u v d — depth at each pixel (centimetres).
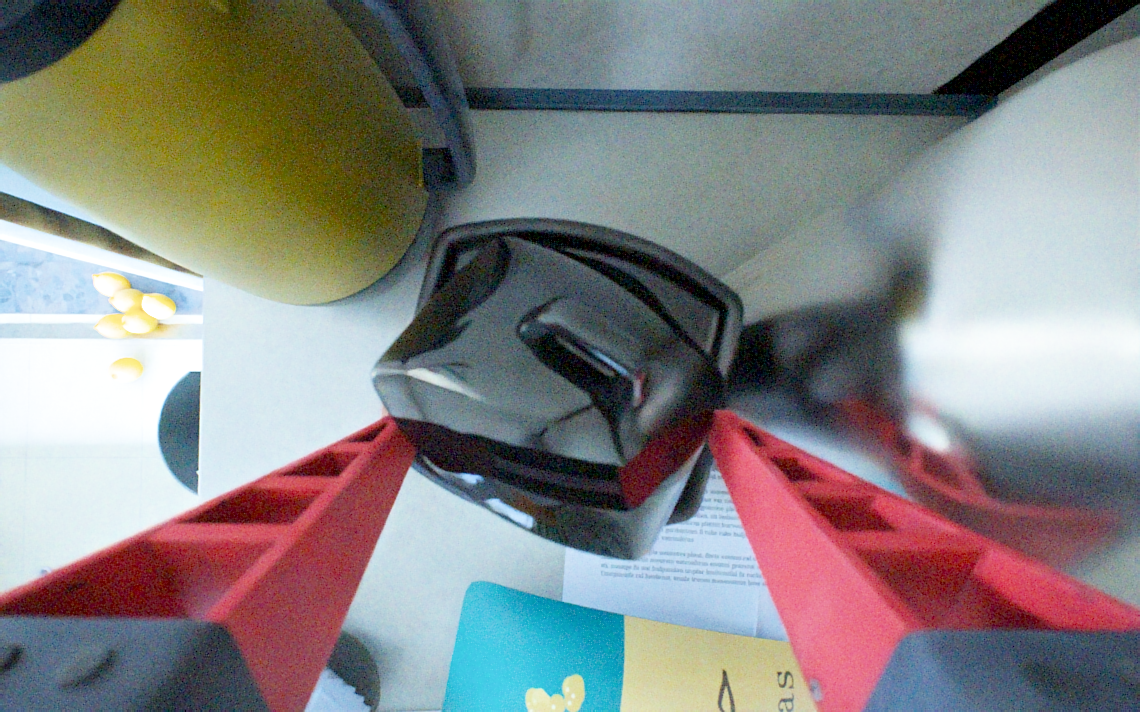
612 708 20.6
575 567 26.1
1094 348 6.3
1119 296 6.2
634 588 26.1
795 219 26.8
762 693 21.5
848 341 9.4
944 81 24.6
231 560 7.1
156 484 114.1
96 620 5.4
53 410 114.1
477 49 22.4
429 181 21.0
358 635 25.9
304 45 13.1
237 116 12.0
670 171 26.8
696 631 23.0
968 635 5.3
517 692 21.3
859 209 11.1
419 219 21.7
